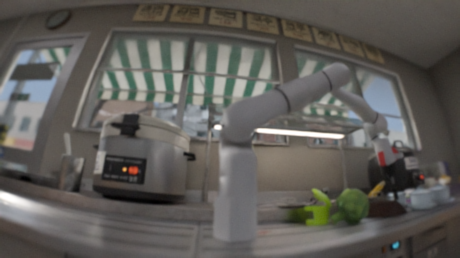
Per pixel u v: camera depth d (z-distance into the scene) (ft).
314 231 1.415
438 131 5.619
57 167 3.245
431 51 6.063
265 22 5.586
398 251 2.059
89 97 4.090
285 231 1.534
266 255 0.909
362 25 5.776
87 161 3.432
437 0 3.853
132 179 1.887
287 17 5.881
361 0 4.817
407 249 2.074
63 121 3.605
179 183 2.379
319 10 5.518
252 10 5.710
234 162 1.361
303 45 5.573
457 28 4.489
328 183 4.096
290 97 1.605
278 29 5.652
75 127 3.727
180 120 4.266
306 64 5.347
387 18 5.208
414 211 1.592
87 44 4.426
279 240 1.213
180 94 4.492
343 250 0.962
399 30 5.554
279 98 1.575
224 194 1.313
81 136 3.580
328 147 4.354
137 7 5.177
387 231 1.051
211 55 4.912
